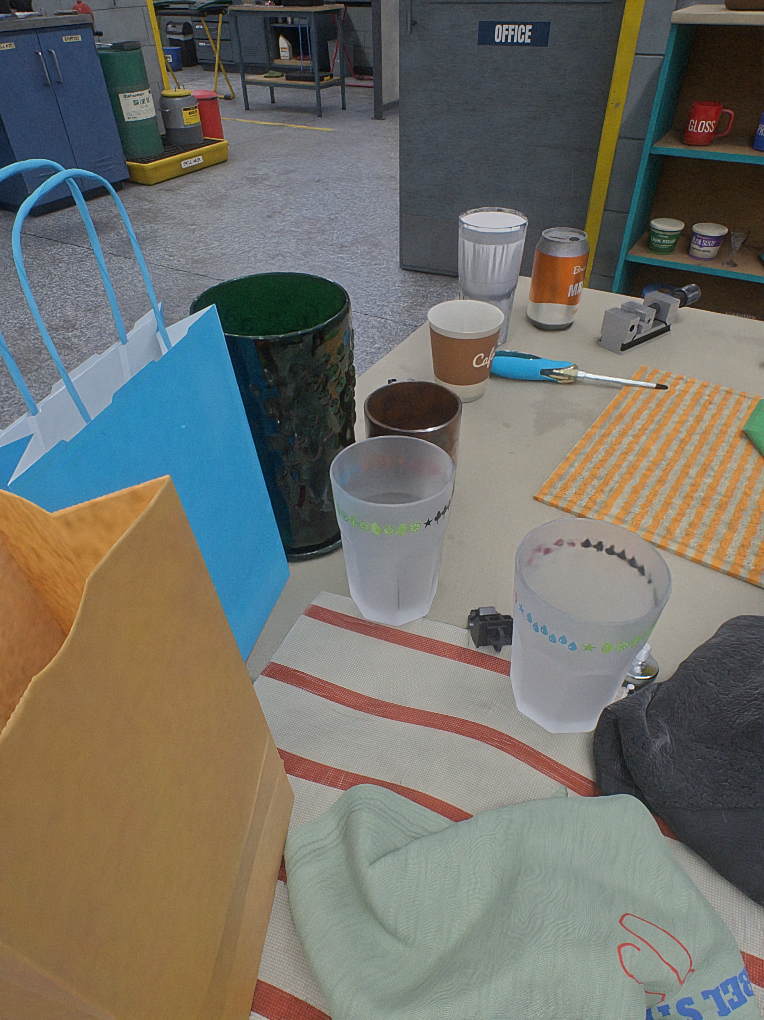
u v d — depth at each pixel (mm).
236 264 3089
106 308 2724
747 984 295
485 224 723
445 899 316
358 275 2955
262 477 455
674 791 355
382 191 4000
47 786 156
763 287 2077
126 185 4214
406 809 361
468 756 397
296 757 398
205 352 371
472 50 2343
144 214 3725
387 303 2712
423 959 303
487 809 372
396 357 793
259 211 3729
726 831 338
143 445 323
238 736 275
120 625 192
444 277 2919
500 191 2600
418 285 2853
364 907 323
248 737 287
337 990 279
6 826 141
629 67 1932
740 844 333
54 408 312
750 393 715
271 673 444
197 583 233
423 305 2690
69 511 202
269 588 481
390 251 3187
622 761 378
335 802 365
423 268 2944
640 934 277
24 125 3465
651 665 431
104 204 3892
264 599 474
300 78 5842
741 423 662
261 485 454
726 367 760
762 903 325
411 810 362
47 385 2236
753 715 361
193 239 3376
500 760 394
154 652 210
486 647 458
